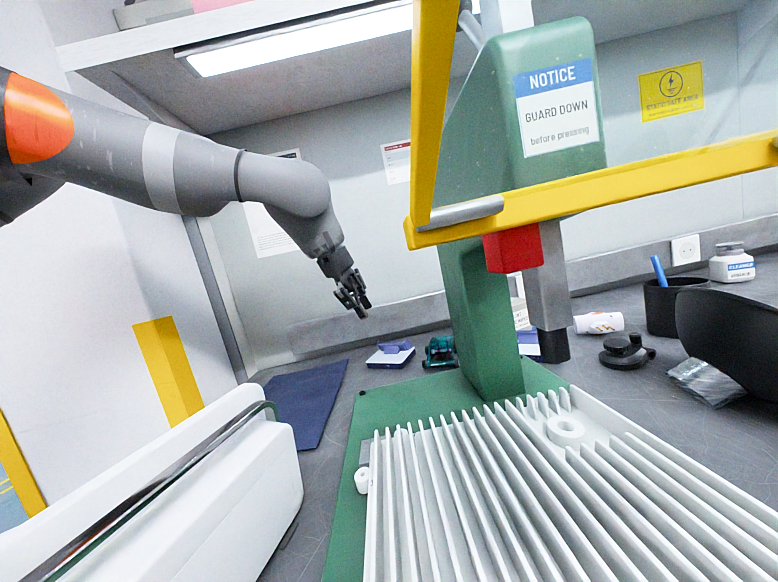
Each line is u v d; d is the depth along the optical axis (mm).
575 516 150
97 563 142
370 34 476
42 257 559
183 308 678
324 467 325
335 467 321
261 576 217
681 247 726
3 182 319
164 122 563
